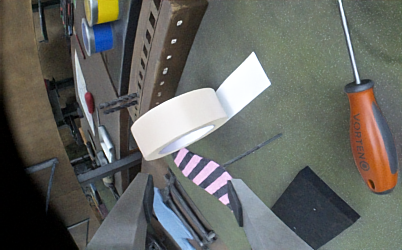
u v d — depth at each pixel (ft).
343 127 0.740
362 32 0.671
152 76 0.989
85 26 1.385
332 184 0.796
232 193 0.408
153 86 1.009
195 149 1.183
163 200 2.050
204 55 0.992
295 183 0.822
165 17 0.853
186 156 1.237
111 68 1.735
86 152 11.860
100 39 1.451
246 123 0.935
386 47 0.649
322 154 0.791
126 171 2.581
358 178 0.746
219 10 0.907
